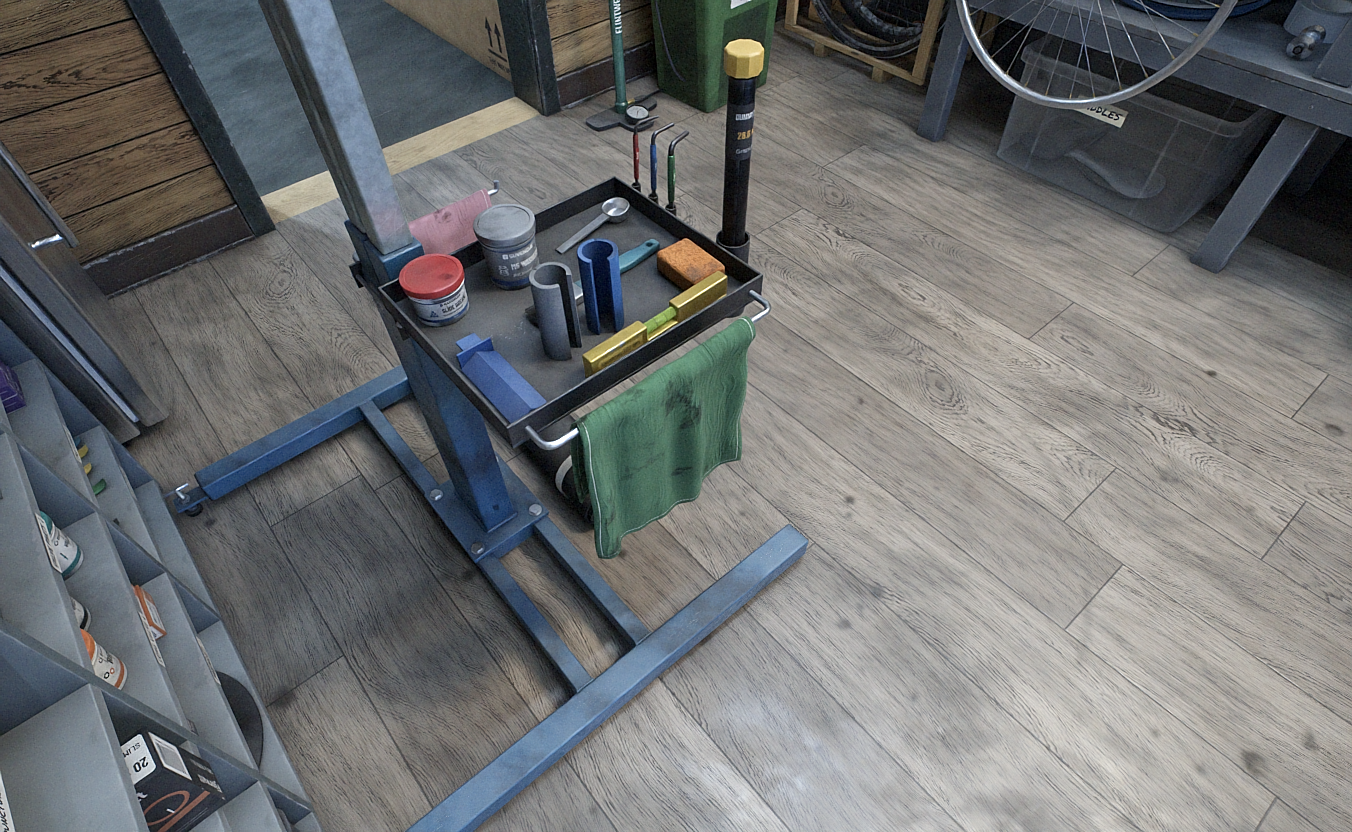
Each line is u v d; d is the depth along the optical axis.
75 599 0.888
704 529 1.359
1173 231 1.884
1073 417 1.504
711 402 0.847
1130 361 1.599
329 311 1.777
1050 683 1.162
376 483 1.447
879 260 1.842
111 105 1.617
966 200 1.995
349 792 1.089
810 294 1.768
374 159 0.766
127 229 1.778
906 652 1.200
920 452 1.458
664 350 0.797
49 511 0.929
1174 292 1.736
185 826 0.714
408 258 0.856
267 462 1.430
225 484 1.397
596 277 0.803
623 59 2.203
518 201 2.051
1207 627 1.213
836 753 1.104
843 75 2.469
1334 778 1.064
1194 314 1.687
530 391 0.762
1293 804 1.044
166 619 1.049
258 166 2.206
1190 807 1.045
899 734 1.119
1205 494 1.377
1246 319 1.672
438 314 0.822
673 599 1.272
